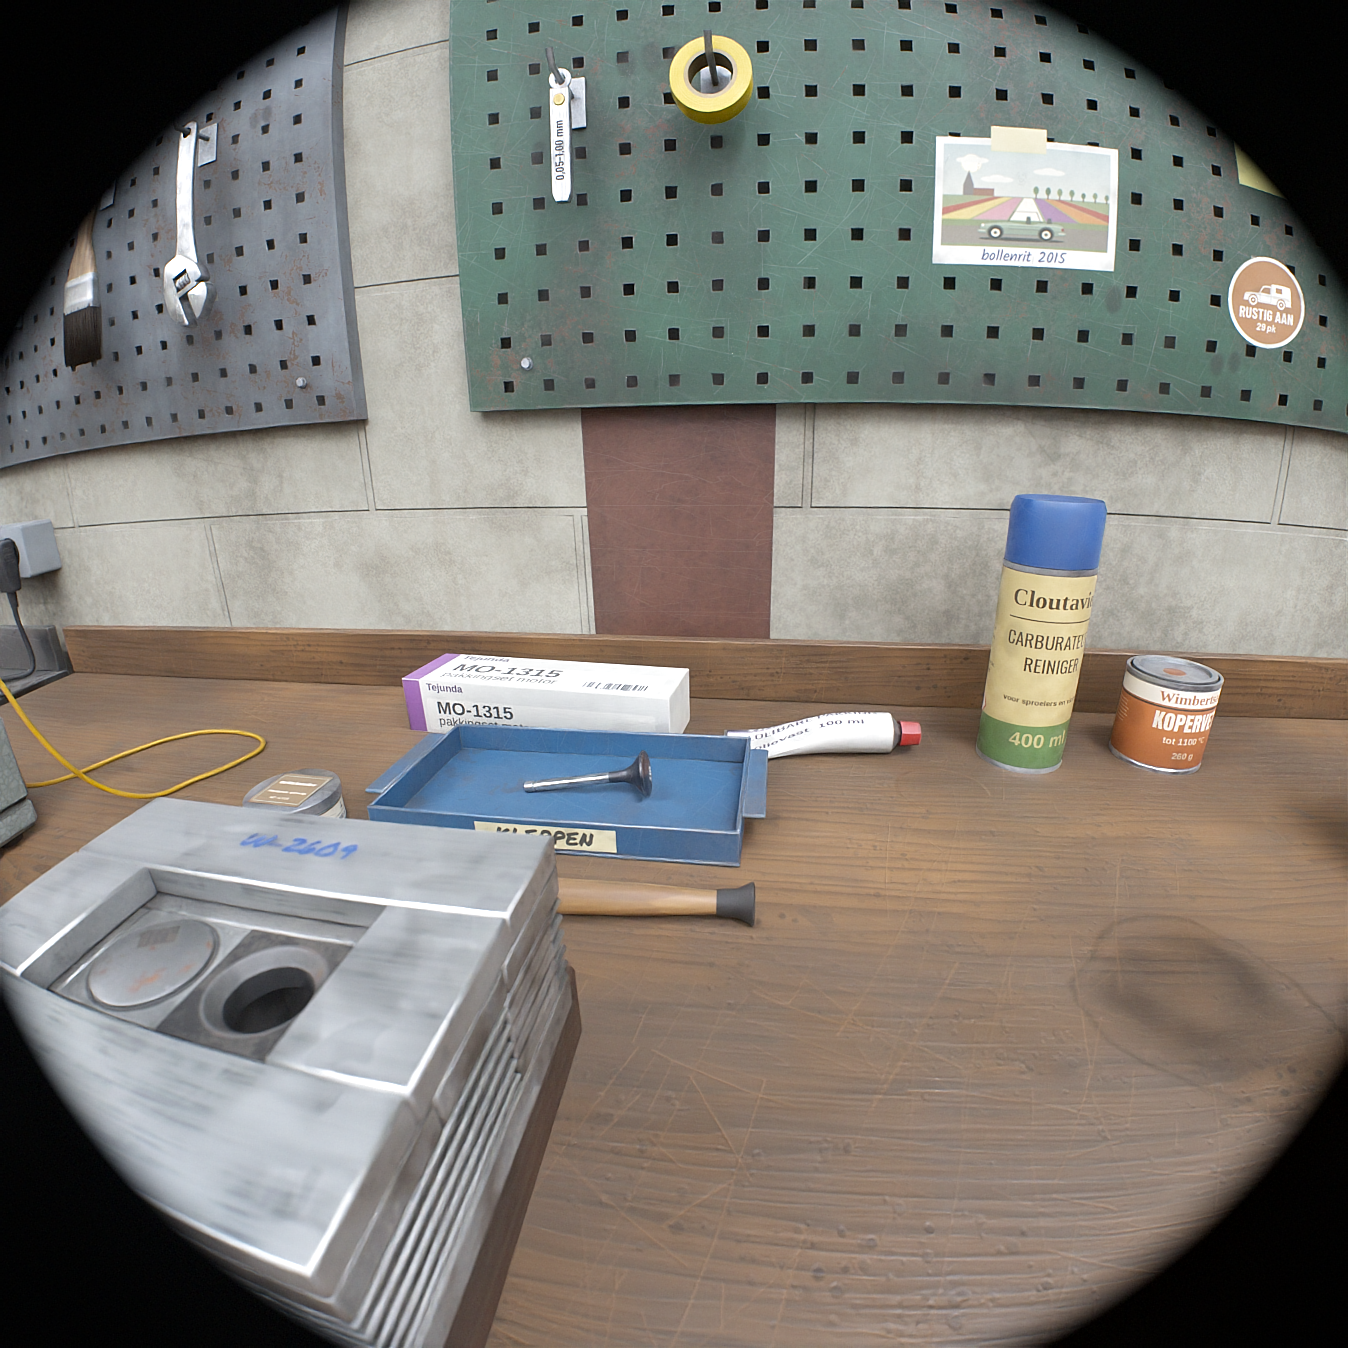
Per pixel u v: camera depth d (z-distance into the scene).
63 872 0.193
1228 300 0.475
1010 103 0.450
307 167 0.531
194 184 0.516
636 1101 0.249
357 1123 0.122
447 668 0.584
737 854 0.387
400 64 0.507
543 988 0.214
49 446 0.664
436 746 0.496
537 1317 0.174
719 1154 0.228
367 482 0.652
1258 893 0.345
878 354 0.534
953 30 0.435
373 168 0.544
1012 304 0.506
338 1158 0.115
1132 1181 0.203
